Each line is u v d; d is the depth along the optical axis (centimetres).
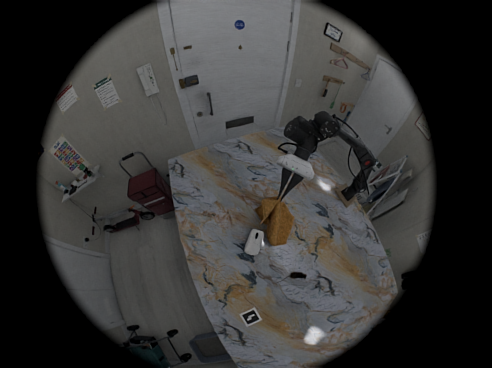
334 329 26.8
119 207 138.3
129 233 137.7
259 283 45.3
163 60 51.6
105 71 35.7
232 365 46.6
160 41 40.3
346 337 21.2
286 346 26.7
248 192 68.8
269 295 42.2
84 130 52.9
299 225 58.3
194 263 50.1
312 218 59.8
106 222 135.9
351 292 36.2
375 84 97.1
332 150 215.4
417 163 74.1
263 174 74.9
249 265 49.8
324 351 19.9
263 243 54.7
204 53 58.4
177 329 79.3
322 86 108.2
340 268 44.5
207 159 82.0
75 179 66.9
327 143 226.4
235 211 63.3
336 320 29.7
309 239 54.2
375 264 40.6
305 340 27.0
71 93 27.4
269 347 27.5
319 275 44.5
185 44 48.7
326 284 41.5
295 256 50.6
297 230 57.1
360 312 27.8
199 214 62.7
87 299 44.3
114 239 130.5
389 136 116.0
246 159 81.3
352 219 57.3
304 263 48.5
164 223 147.8
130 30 24.3
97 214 122.5
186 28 39.6
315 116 30.6
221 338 31.2
